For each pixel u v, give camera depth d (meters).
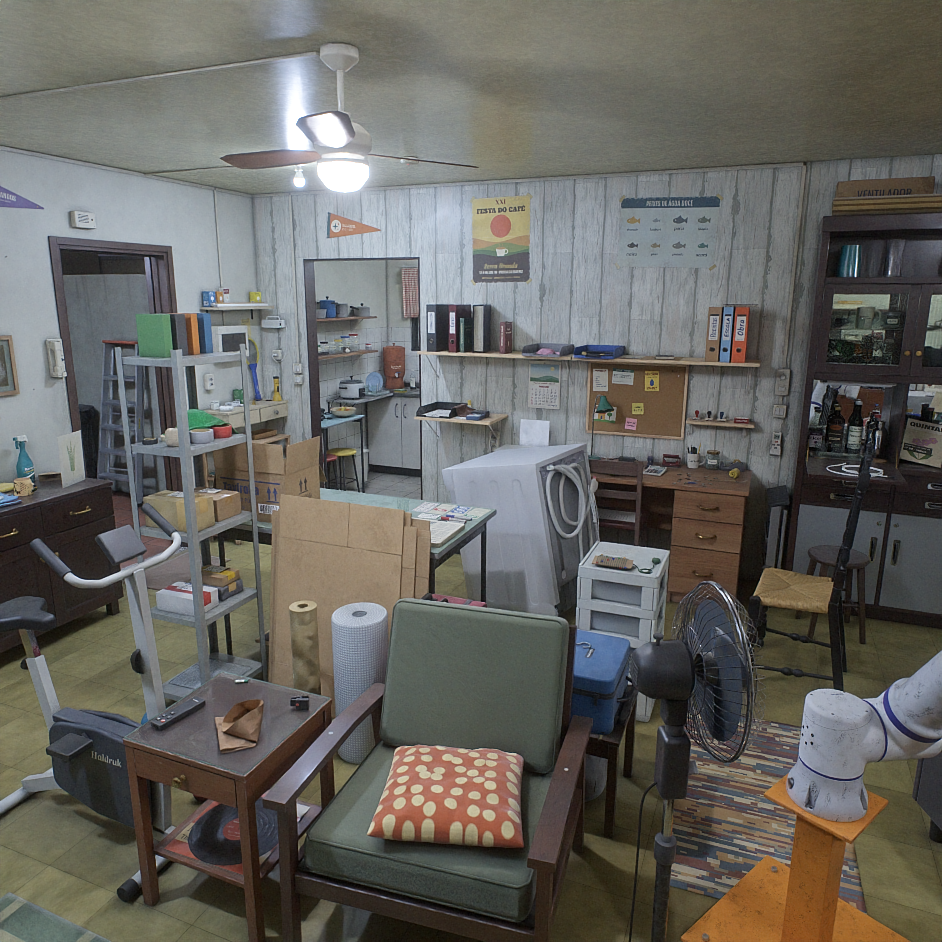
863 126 3.301
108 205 4.444
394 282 7.641
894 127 3.317
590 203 4.672
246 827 1.970
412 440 7.377
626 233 4.625
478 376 5.223
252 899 2.024
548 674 2.204
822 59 2.377
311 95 2.834
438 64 2.448
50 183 4.081
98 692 3.404
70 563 3.884
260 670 3.453
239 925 2.148
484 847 1.873
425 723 2.287
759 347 4.470
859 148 3.787
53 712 2.515
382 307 7.647
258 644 3.881
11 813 2.607
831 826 1.846
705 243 4.460
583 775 2.296
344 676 2.810
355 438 7.386
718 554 4.246
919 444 4.046
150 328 2.895
